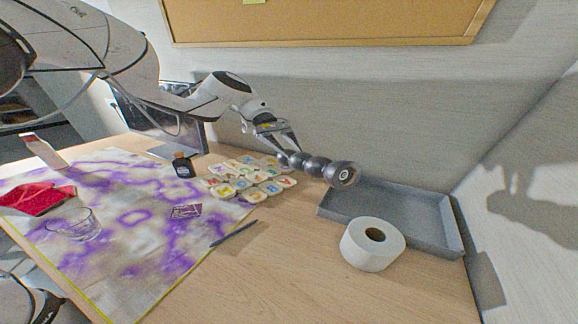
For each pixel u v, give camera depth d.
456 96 0.488
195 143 0.727
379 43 0.478
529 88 0.424
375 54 0.510
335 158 0.768
